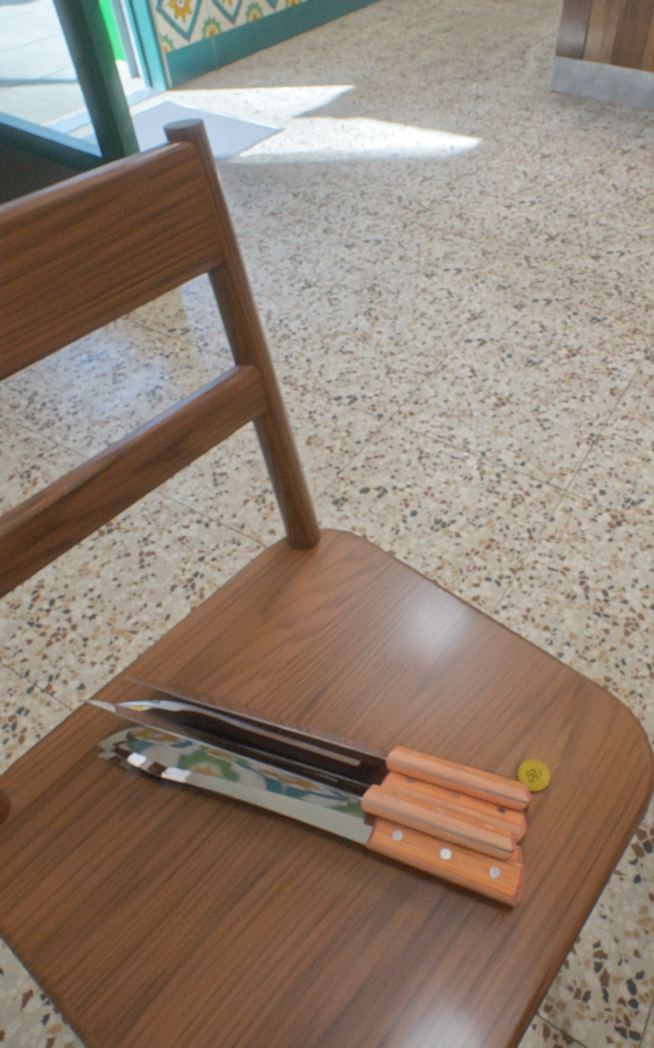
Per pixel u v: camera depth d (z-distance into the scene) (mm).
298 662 581
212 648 589
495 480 1352
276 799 484
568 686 569
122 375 1556
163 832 491
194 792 510
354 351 1621
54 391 1518
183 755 504
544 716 552
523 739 539
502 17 3492
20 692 1050
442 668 579
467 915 459
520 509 1304
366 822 475
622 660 1097
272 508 1299
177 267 451
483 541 1253
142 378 1549
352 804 483
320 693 563
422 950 445
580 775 521
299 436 1429
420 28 3350
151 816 498
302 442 1417
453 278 1837
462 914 459
